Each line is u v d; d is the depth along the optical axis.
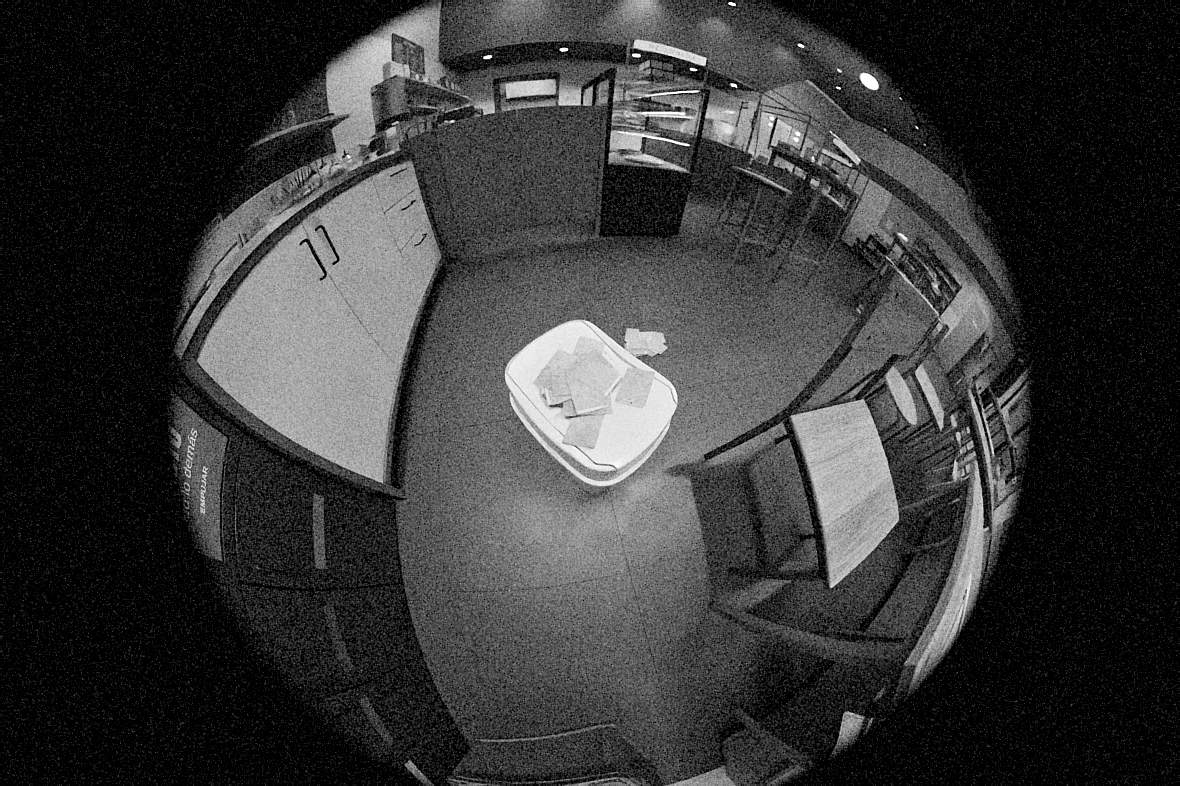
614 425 0.430
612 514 0.750
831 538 0.299
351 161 0.412
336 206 0.319
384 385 0.714
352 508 0.453
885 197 1.873
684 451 0.868
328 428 0.405
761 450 0.876
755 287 1.476
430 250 1.112
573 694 0.404
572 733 0.280
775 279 1.525
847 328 1.429
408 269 0.888
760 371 1.080
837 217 2.928
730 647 0.488
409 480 0.740
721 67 1.040
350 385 0.522
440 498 0.725
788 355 1.159
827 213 2.898
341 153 0.382
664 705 0.369
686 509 0.763
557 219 1.432
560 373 0.472
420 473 0.760
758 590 0.598
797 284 1.634
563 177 1.170
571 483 0.795
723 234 1.944
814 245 2.554
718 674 0.427
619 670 0.467
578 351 0.513
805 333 1.285
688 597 0.607
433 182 0.920
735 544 0.695
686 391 0.996
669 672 0.455
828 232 3.346
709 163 2.367
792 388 1.044
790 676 0.341
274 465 0.206
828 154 2.294
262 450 0.176
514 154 0.954
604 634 0.542
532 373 0.478
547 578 0.633
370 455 0.573
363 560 0.409
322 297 0.375
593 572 0.652
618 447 0.408
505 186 1.126
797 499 0.767
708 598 0.601
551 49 0.980
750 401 0.990
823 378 0.347
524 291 1.270
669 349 1.104
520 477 0.793
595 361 0.489
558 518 0.734
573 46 0.940
